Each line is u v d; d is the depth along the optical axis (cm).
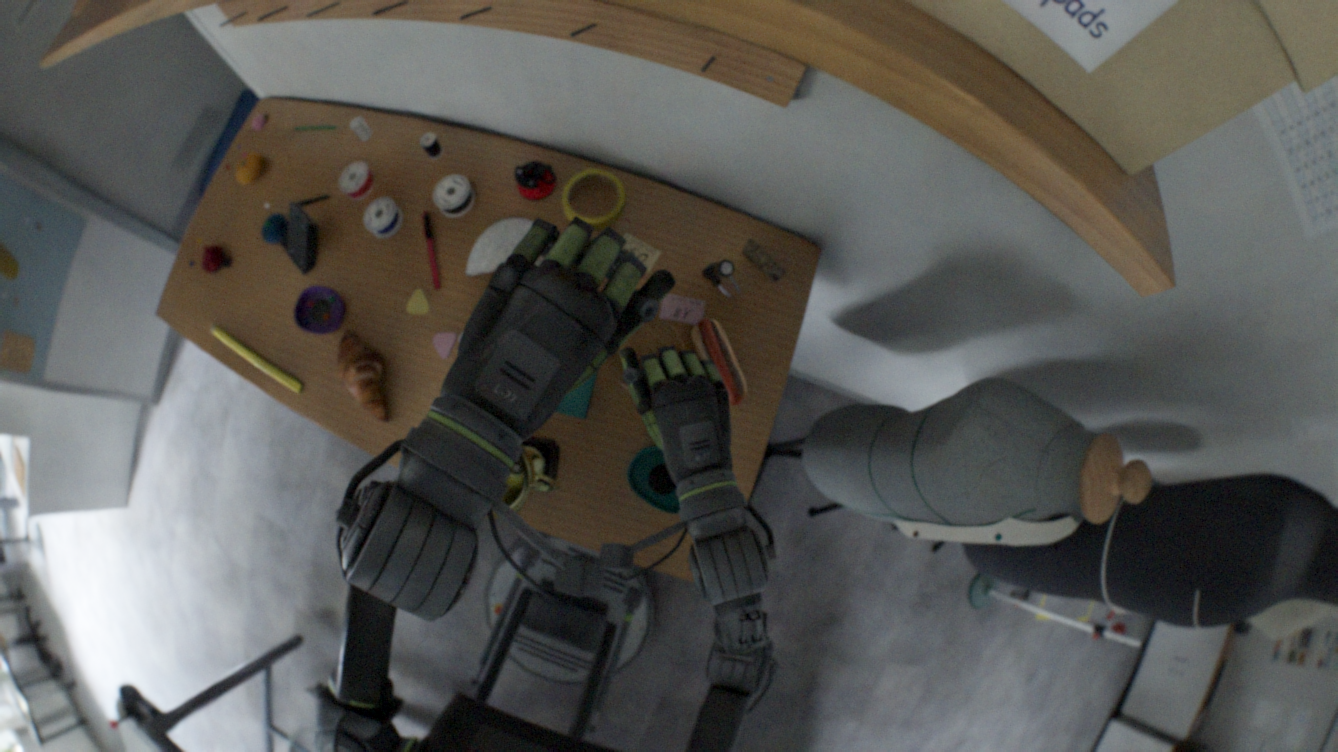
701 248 66.7
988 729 147.2
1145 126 8.6
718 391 43.6
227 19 34.6
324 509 133.2
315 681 120.1
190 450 125.3
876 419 67.9
